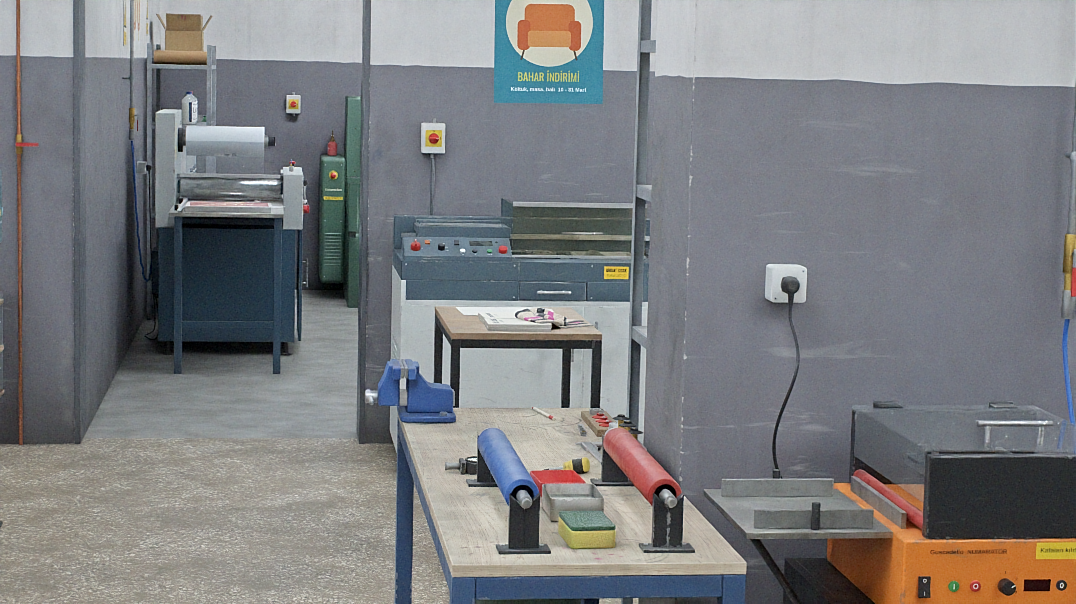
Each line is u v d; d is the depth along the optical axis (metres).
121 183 10.680
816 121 3.991
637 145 5.493
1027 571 3.525
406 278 7.965
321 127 14.311
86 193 8.701
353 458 8.371
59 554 6.648
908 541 3.490
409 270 7.962
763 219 4.001
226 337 11.152
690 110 3.971
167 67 12.407
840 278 4.037
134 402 9.588
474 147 8.608
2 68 8.310
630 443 3.741
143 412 9.326
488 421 4.594
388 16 8.492
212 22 14.121
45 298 8.447
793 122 3.985
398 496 4.736
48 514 7.220
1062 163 4.069
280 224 10.459
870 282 4.046
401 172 8.580
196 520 7.183
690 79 3.974
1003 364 4.105
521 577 3.293
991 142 4.044
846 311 4.047
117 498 7.507
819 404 4.063
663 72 4.251
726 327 4.018
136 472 7.983
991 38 4.017
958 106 4.025
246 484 7.810
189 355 11.135
